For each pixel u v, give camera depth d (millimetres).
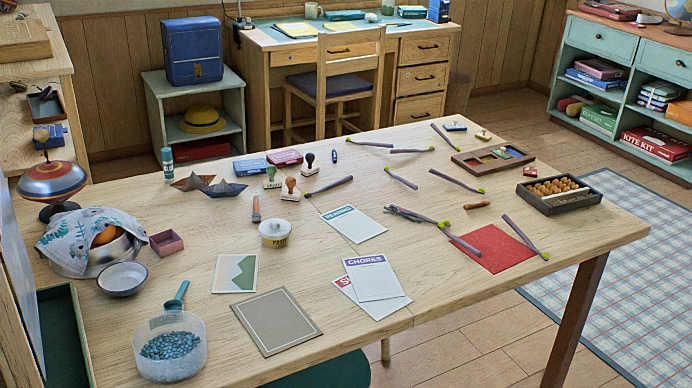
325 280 1246
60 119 1961
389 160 1762
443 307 1197
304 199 1538
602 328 2221
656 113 3359
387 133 1937
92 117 3093
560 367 1765
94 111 3083
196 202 1500
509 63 4461
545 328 2217
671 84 3431
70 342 1026
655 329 2227
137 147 3296
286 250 1334
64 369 971
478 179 1681
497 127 3926
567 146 3709
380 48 2948
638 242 2758
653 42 3214
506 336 2170
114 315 1120
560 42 4296
